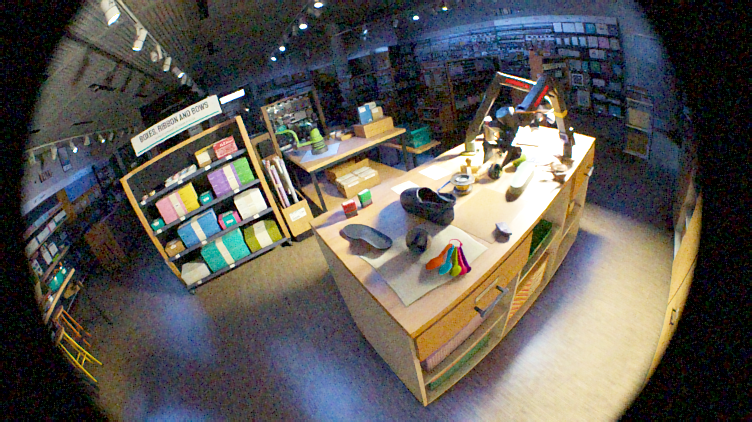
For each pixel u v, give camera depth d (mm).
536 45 4414
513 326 1190
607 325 844
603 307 958
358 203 1116
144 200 1724
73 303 2140
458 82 4049
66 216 2864
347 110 7013
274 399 1121
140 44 1402
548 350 950
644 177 1670
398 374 1015
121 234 3329
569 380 727
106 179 5337
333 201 2687
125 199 3897
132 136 6814
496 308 970
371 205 1072
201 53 5264
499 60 4450
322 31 8504
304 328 1610
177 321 1815
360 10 6634
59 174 2950
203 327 1729
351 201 1004
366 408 1015
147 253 3311
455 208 895
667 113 2024
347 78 7059
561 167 831
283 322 1690
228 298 2029
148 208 1892
